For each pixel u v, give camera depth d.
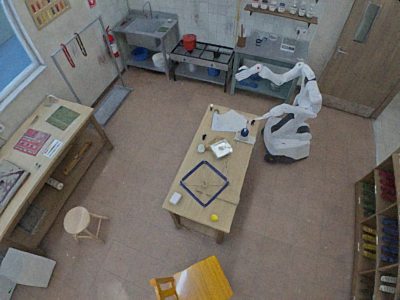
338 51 2.774
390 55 2.496
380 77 2.793
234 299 2.114
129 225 2.557
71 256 2.354
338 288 2.110
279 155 2.791
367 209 2.477
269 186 2.797
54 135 2.318
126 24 3.548
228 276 2.239
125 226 2.551
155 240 2.459
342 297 2.056
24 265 1.814
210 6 3.200
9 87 2.262
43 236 2.289
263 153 3.076
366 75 2.866
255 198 2.713
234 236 2.467
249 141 2.224
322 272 2.213
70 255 2.360
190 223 2.363
